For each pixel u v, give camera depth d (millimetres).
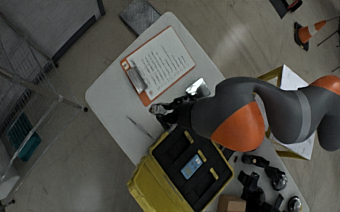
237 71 1797
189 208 758
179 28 951
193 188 802
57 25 1227
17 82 539
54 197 1395
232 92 430
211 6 1838
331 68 2097
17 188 1207
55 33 1270
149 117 876
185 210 750
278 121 448
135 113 868
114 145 1540
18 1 764
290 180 962
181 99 655
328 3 2310
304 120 413
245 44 1851
